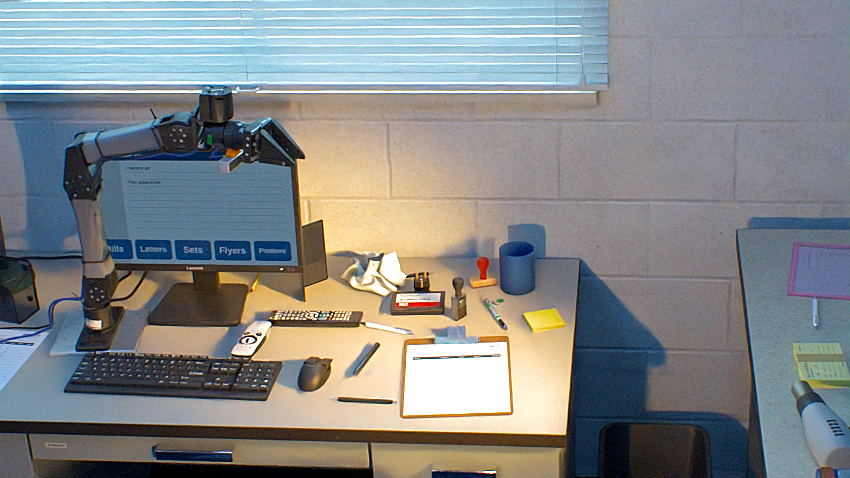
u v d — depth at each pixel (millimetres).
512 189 3742
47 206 3898
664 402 3958
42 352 3491
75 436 3271
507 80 3582
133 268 3601
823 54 3515
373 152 3738
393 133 3711
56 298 3718
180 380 3324
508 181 3734
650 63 3567
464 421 3173
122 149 3320
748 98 3579
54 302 3500
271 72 3631
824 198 3668
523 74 3588
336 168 3767
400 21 3556
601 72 3546
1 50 3692
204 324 3559
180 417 3229
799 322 3236
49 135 3810
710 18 3506
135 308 3657
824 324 3225
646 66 3571
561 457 3228
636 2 3507
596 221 3756
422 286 3648
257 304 3651
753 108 3588
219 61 3639
